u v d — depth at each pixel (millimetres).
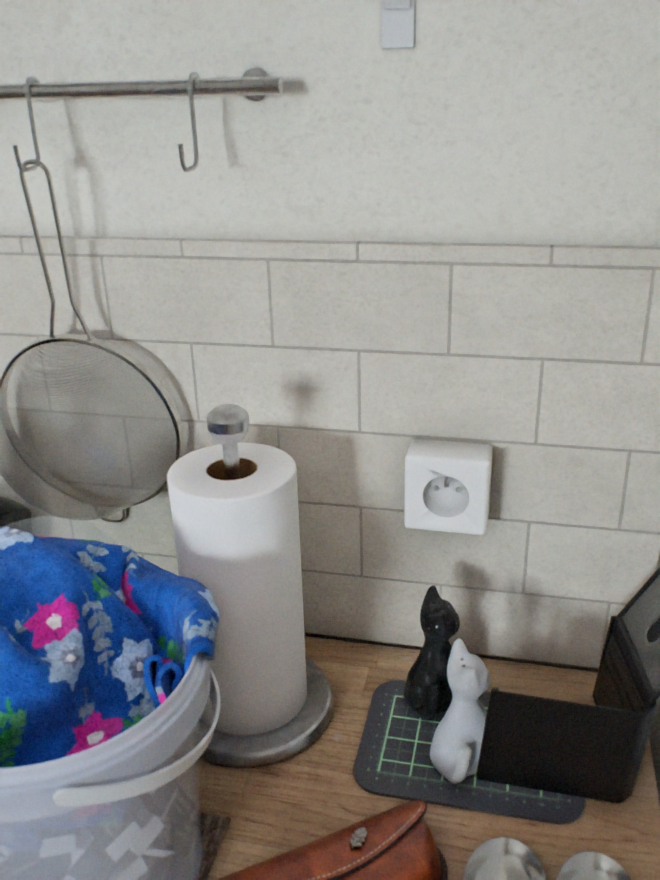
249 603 646
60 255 730
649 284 629
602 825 624
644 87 587
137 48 655
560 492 715
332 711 735
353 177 658
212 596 588
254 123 658
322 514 779
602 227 631
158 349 747
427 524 713
